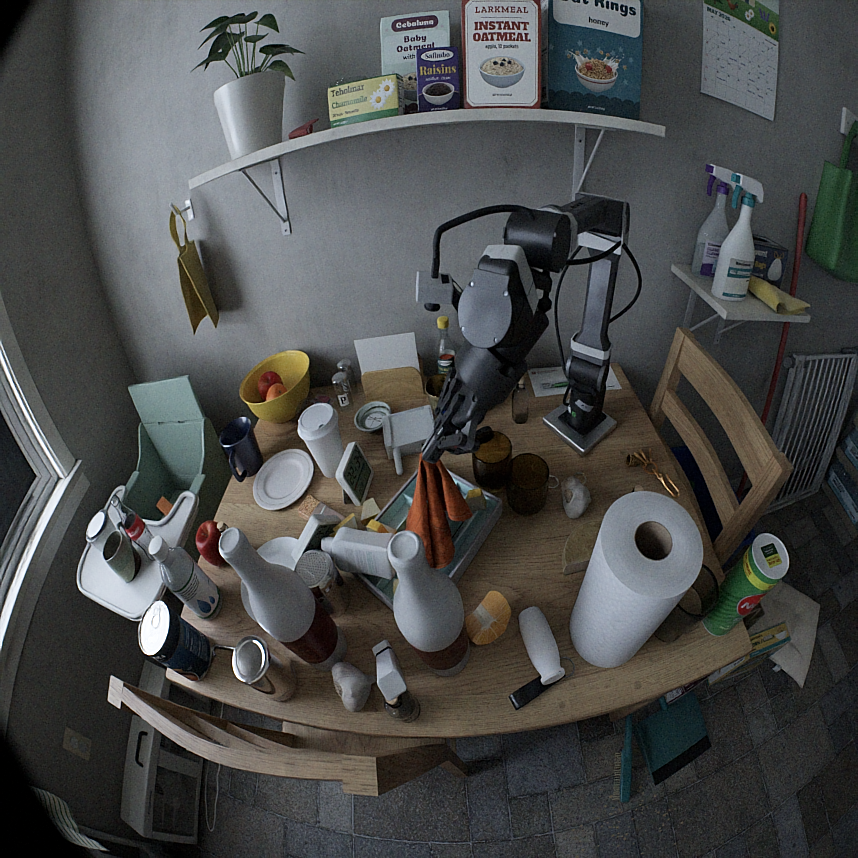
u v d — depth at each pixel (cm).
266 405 72.3
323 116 59.0
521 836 62.5
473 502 60.1
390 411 82.5
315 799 64.0
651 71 59.8
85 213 48.2
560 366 101.6
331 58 52.3
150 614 31.7
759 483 48.4
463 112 47.5
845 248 72.7
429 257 80.6
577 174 72.9
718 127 66.5
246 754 18.5
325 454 65.8
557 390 91.2
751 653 74.1
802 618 96.1
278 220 69.3
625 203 51.0
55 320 42.7
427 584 31.2
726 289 69.2
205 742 17.7
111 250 58.1
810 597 104.9
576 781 74.9
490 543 60.4
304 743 50.5
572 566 54.2
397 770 25.3
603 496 67.2
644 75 60.4
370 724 37.0
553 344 97.4
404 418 78.5
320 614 38.4
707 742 76.0
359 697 36.6
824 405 131.8
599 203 46.6
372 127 46.7
